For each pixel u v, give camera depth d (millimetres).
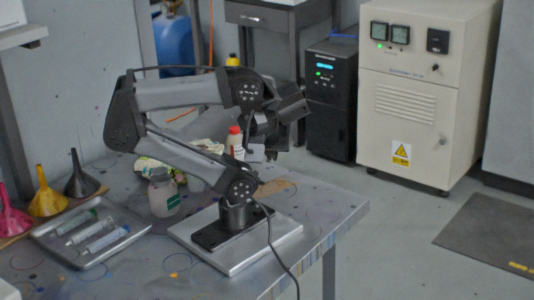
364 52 2918
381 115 3001
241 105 1168
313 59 3159
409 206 2972
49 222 1376
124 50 1667
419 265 2583
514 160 2921
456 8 2724
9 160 1444
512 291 2423
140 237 1336
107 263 1268
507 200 2985
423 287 2463
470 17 2600
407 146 2978
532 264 2552
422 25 2682
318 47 3183
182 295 1174
